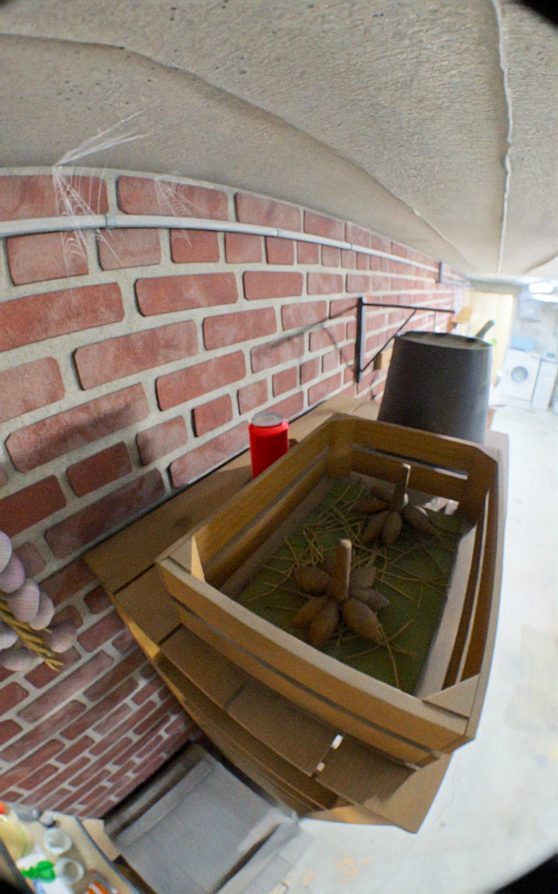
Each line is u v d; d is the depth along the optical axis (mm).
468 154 272
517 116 163
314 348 808
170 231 411
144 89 166
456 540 373
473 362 437
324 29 110
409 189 454
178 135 259
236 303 559
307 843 509
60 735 435
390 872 592
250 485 352
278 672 216
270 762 368
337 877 616
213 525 307
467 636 218
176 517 488
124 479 469
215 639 260
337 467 533
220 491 544
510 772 842
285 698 243
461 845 613
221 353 564
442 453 426
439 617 291
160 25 98
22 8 52
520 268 1620
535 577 1869
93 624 472
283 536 403
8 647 295
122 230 354
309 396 852
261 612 313
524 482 2914
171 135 256
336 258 788
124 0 71
